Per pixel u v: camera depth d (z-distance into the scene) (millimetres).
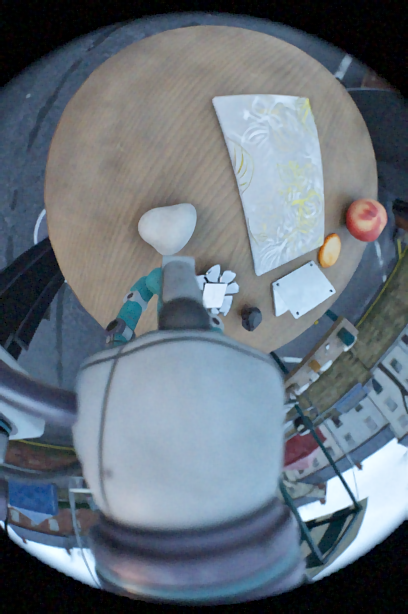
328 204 256
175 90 115
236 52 84
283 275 320
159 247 182
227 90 124
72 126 108
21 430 156
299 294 302
